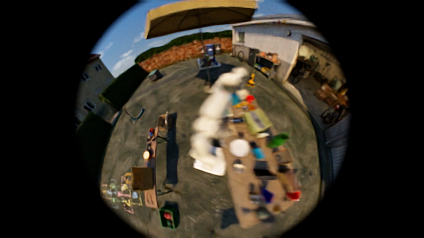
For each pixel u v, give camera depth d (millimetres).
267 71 2671
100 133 1665
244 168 664
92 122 1331
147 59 4775
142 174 717
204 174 1247
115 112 2864
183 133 1797
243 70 486
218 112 388
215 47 5030
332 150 721
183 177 1230
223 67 3761
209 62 2132
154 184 796
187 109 2232
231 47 5736
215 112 380
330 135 860
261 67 2920
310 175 751
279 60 2164
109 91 2327
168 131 1874
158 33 1108
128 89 3810
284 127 1529
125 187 964
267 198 411
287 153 505
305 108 1722
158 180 1182
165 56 5192
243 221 346
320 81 2734
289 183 387
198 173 1265
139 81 4987
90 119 1244
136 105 2925
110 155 1492
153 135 1311
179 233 511
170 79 3776
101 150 1529
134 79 4360
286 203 344
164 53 4951
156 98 2880
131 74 4008
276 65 2423
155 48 4586
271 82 2635
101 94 1856
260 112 946
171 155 1507
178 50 5128
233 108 1114
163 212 745
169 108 2373
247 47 3651
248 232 472
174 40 4607
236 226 593
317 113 1511
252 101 1153
